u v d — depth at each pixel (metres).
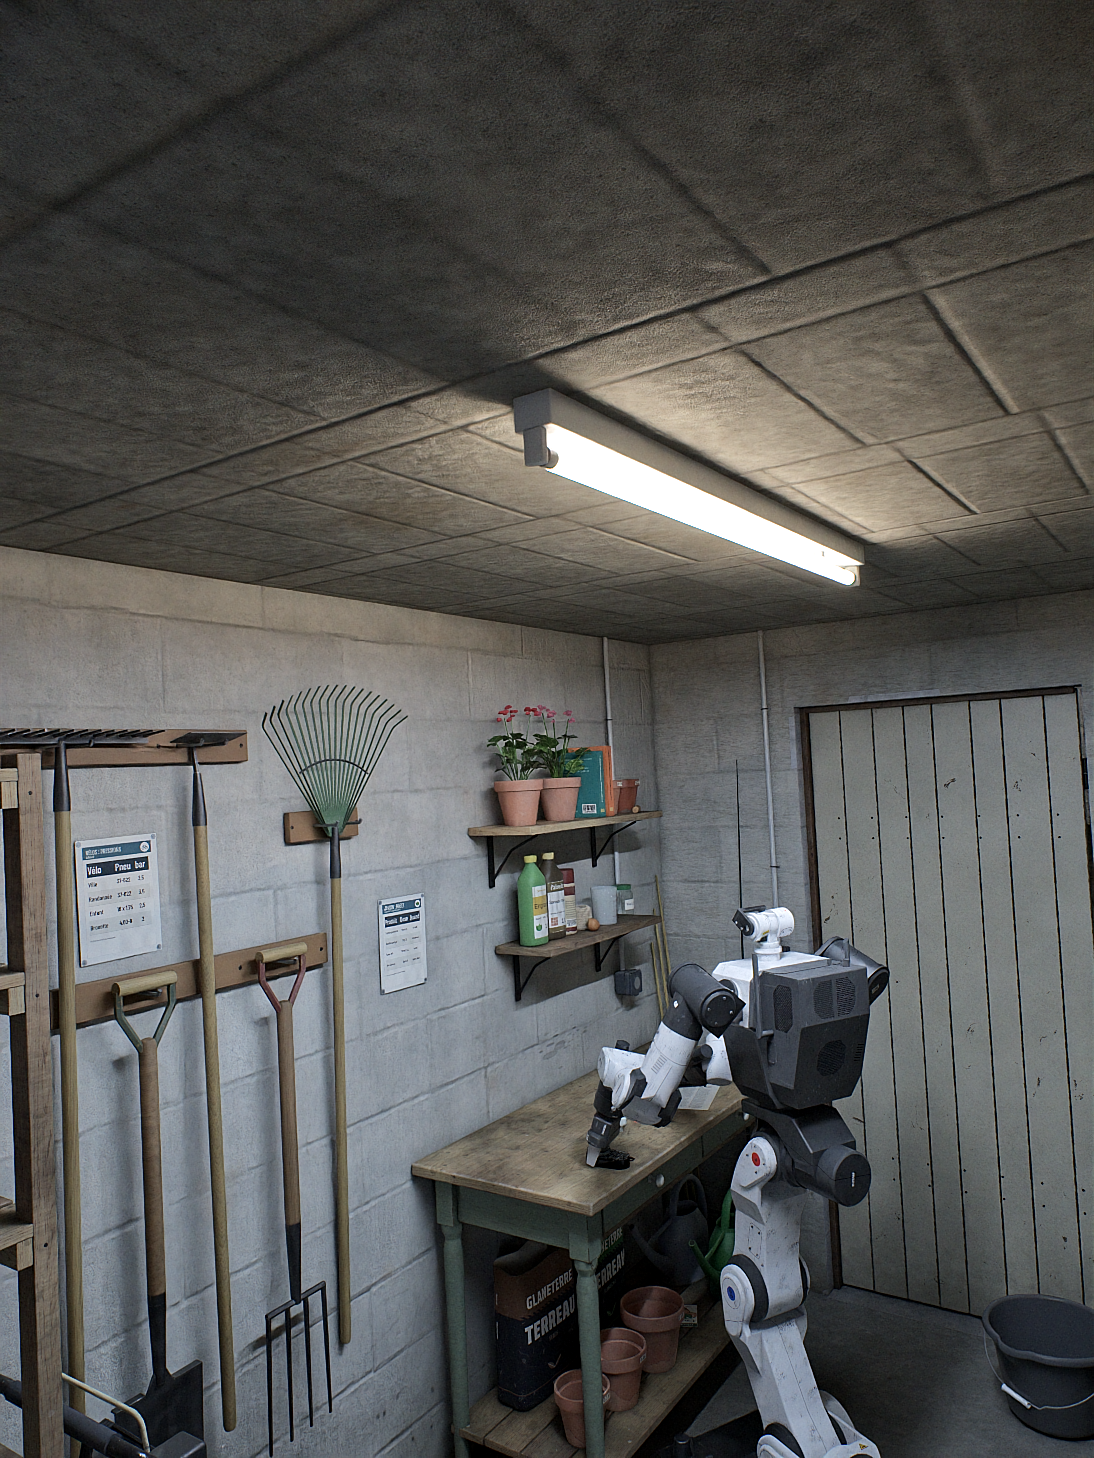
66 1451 1.867
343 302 0.989
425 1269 2.673
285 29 0.628
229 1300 2.086
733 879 3.706
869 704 3.486
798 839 3.571
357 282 0.950
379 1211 2.548
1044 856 3.208
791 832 3.584
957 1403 2.903
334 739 2.439
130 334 1.034
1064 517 2.080
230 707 2.266
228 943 2.221
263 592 2.365
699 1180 3.718
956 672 3.277
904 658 3.371
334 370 1.150
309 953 2.381
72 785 1.952
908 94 0.721
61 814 1.867
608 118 0.730
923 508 1.941
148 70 0.658
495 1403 2.716
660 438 1.447
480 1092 2.902
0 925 1.824
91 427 1.290
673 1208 3.325
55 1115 1.886
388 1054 2.610
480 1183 2.517
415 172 0.783
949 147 0.786
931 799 3.398
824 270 0.974
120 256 0.883
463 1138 2.807
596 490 1.699
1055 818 3.191
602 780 3.193
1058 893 3.186
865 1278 3.525
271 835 2.339
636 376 1.213
